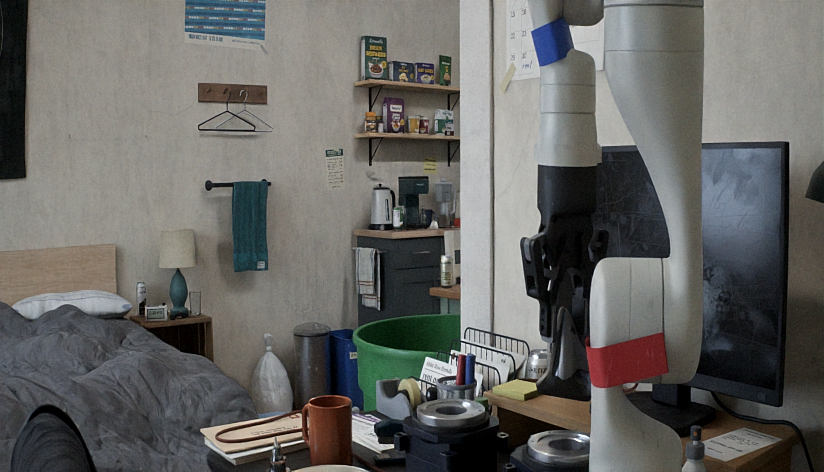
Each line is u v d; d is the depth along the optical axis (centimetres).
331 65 509.0
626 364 66.3
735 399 129.9
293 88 492.1
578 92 88.4
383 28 533.7
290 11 486.9
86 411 228.6
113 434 230.4
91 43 406.1
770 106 121.6
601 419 67.6
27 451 114.2
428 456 110.4
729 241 110.7
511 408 138.3
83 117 406.3
